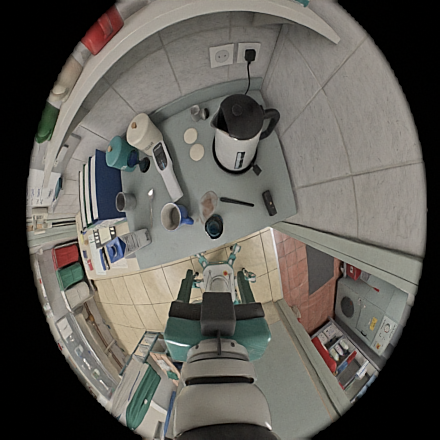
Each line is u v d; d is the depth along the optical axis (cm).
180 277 140.5
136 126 33.7
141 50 15.6
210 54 26.9
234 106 25.1
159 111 42.0
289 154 48.2
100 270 64.7
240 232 50.2
